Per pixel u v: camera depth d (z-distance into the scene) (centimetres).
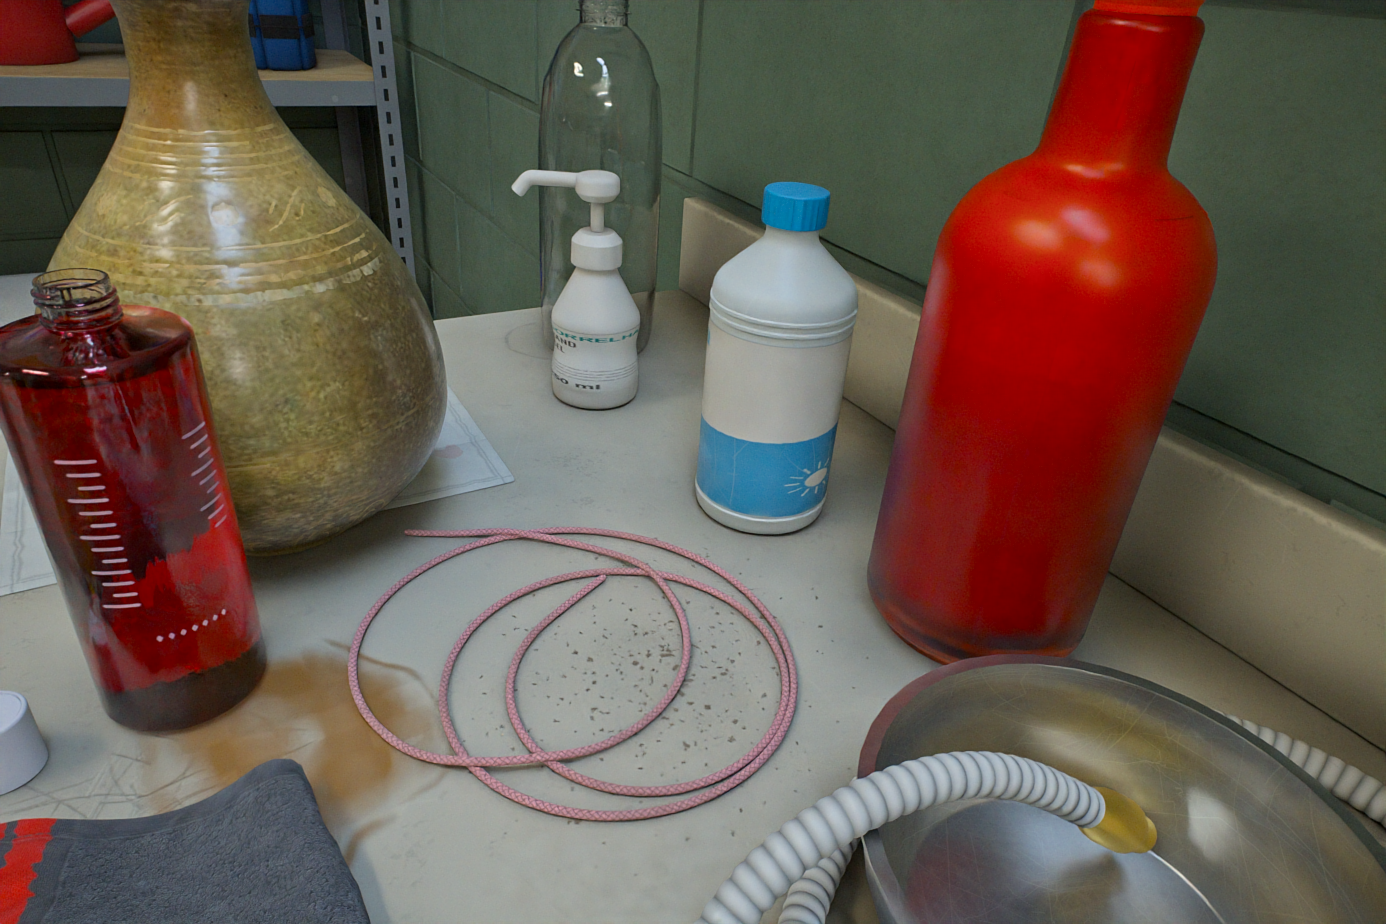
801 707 41.2
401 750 37.3
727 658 43.6
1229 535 45.4
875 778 28.6
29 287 166.4
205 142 38.3
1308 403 43.0
